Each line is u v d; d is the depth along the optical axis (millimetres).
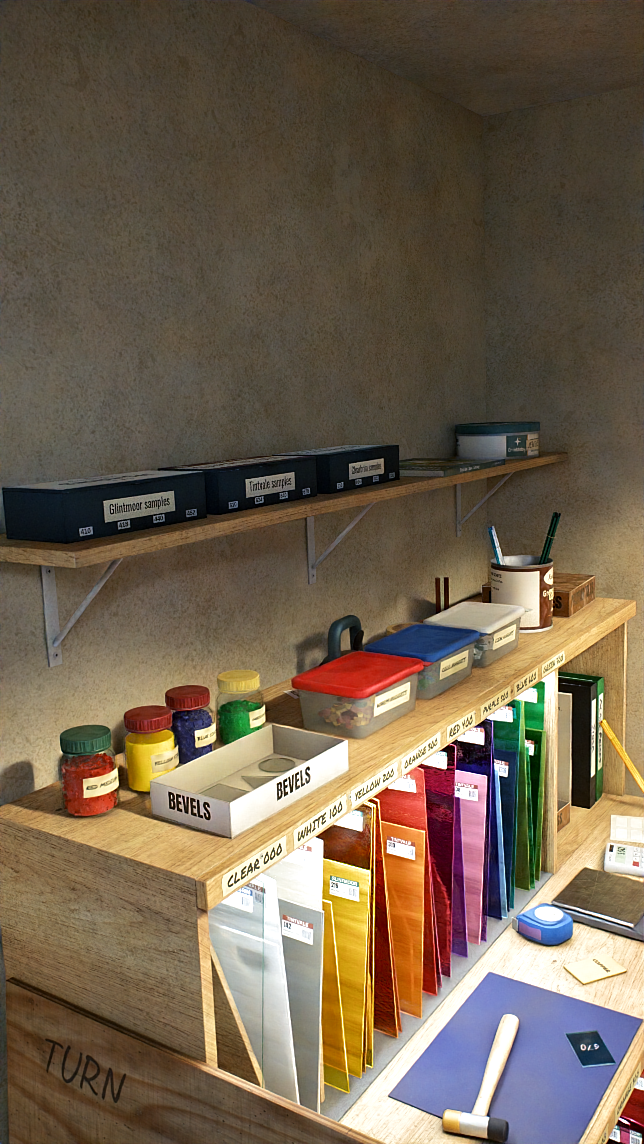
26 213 1259
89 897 1163
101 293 1373
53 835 1175
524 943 1766
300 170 1739
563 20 1726
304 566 1829
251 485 1412
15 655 1290
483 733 1736
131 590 1459
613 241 2207
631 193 2169
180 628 1555
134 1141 1154
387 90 1961
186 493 1295
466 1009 1581
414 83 2048
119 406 1415
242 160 1606
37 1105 1250
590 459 2317
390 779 1363
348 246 1882
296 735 1372
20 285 1258
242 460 1510
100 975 1175
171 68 1457
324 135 1792
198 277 1536
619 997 1601
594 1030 1517
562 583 2217
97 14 1334
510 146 2300
